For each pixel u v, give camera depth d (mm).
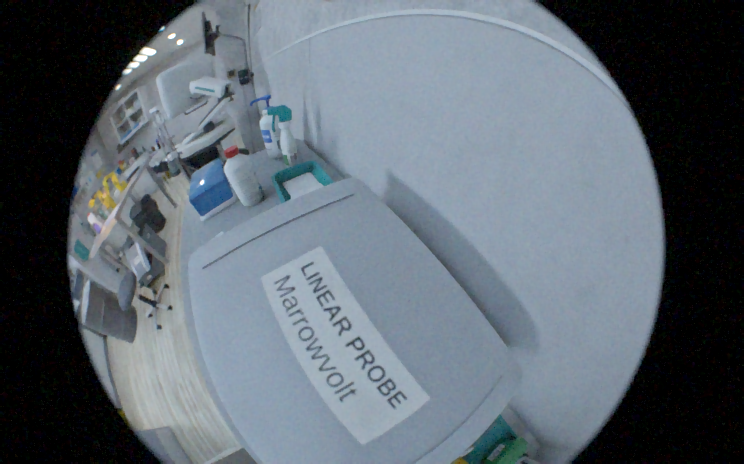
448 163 183
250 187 306
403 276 166
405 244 187
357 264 169
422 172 226
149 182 1363
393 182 289
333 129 349
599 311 59
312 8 114
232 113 2159
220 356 102
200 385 583
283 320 132
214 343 107
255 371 104
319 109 347
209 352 101
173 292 895
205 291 132
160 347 594
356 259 172
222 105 468
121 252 793
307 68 275
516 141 103
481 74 85
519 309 175
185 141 511
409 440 81
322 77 261
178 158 514
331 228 190
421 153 208
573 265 92
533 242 132
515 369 112
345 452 73
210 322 117
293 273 157
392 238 190
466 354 126
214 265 149
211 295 131
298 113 458
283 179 388
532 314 156
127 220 943
